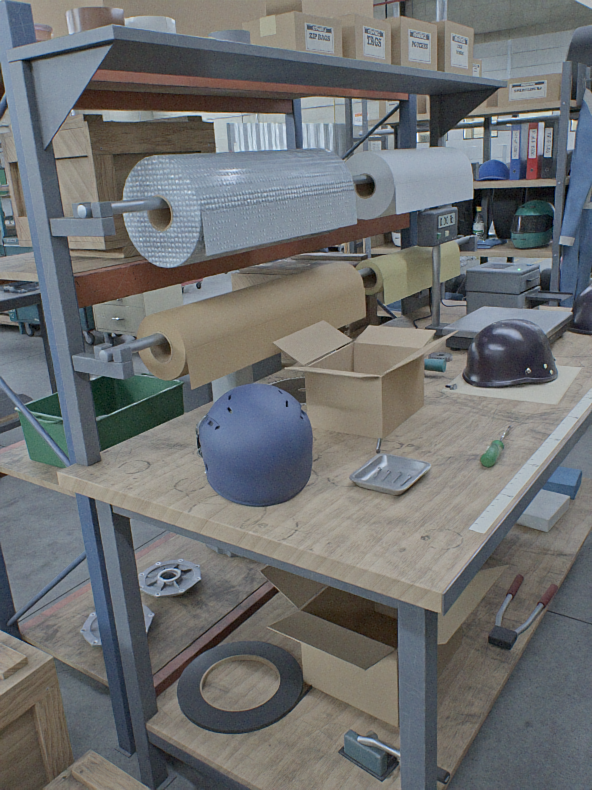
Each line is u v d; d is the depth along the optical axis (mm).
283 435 1273
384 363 1814
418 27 2077
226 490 1314
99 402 2236
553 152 3802
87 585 2477
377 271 2194
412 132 2765
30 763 1521
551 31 10659
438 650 1804
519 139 3875
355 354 1853
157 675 2014
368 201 2142
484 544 1150
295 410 1319
